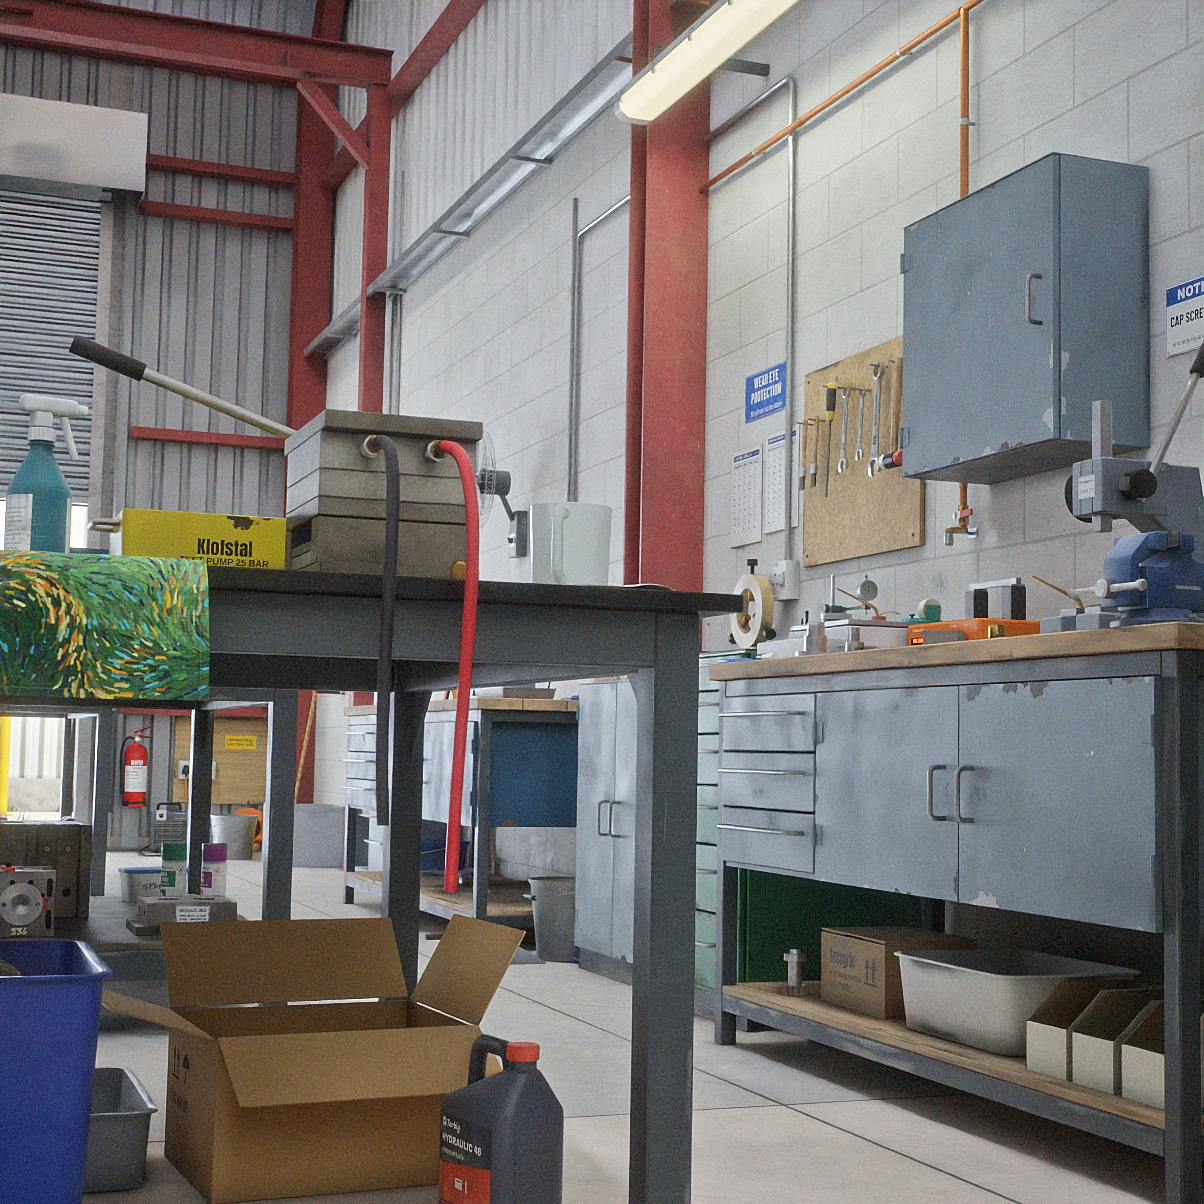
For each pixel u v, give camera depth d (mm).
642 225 6209
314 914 7333
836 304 5246
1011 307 3959
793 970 4110
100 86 11700
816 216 5391
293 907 7632
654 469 5999
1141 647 2827
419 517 2192
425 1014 3087
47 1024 2182
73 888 4753
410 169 10151
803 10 5538
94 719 11391
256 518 2535
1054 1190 2870
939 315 4240
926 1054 3395
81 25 9723
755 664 4111
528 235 7976
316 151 11883
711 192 6126
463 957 3074
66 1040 2189
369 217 10174
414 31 10217
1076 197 3852
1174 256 3833
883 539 4891
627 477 6123
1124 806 2858
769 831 3934
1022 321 3917
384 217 10206
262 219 11902
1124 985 3266
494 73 8717
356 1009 3134
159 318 11741
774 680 4060
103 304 11512
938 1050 3360
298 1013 3091
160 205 11665
